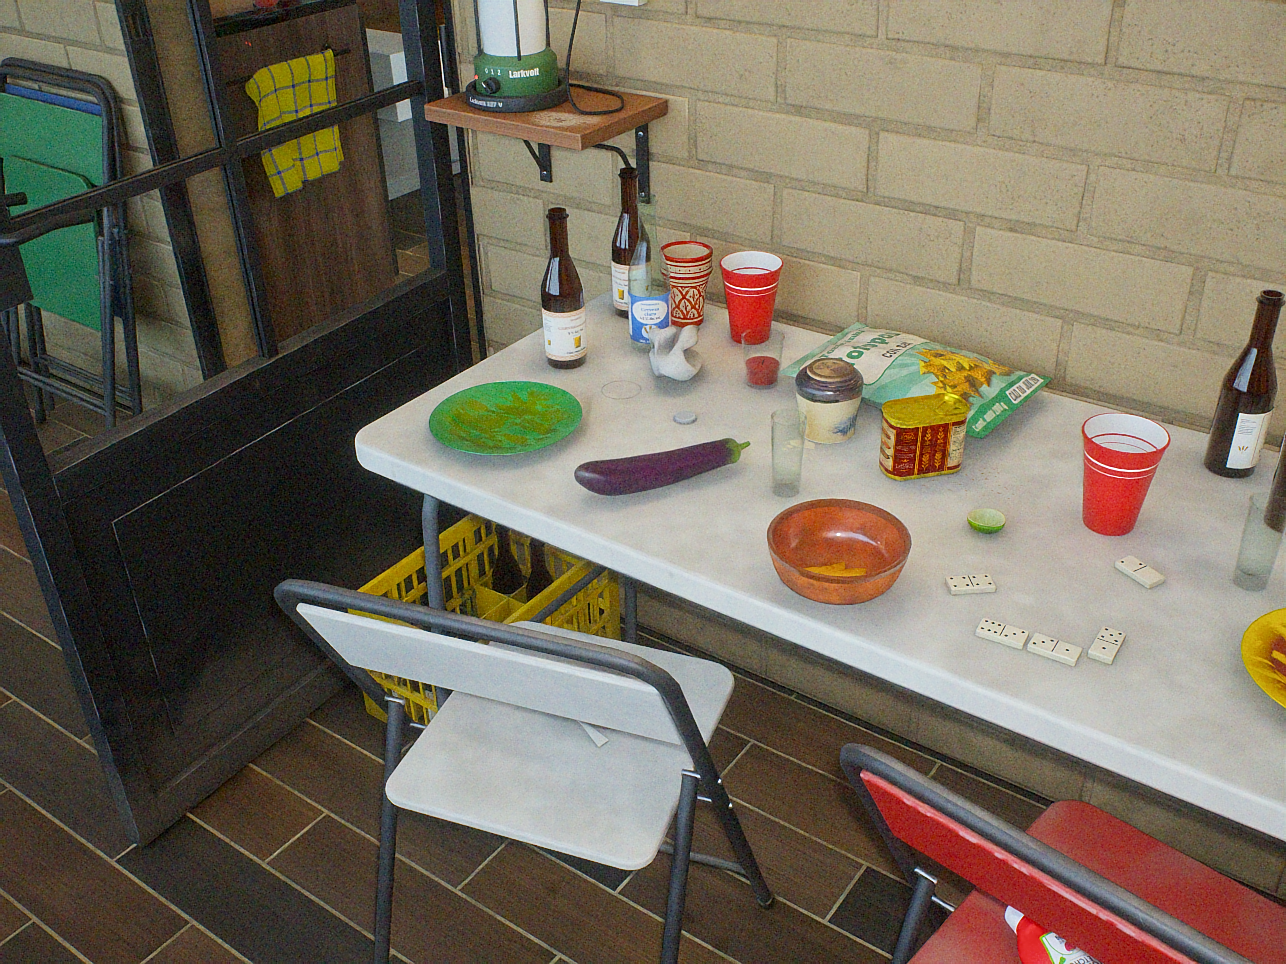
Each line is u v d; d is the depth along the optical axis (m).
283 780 2.157
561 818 1.462
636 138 1.958
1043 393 1.708
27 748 2.241
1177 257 1.565
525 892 1.942
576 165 2.063
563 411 1.666
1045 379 1.676
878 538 1.367
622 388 1.752
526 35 1.826
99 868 2.004
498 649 1.265
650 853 1.416
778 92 1.789
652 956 1.837
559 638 1.191
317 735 2.250
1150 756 1.130
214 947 1.870
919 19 1.619
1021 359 1.749
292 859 2.009
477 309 2.357
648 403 1.713
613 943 1.858
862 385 1.584
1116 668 1.227
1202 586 1.335
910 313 1.820
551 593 2.168
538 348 1.867
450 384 1.775
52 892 1.965
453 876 1.972
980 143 1.648
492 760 1.544
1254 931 1.304
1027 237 1.665
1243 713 1.170
